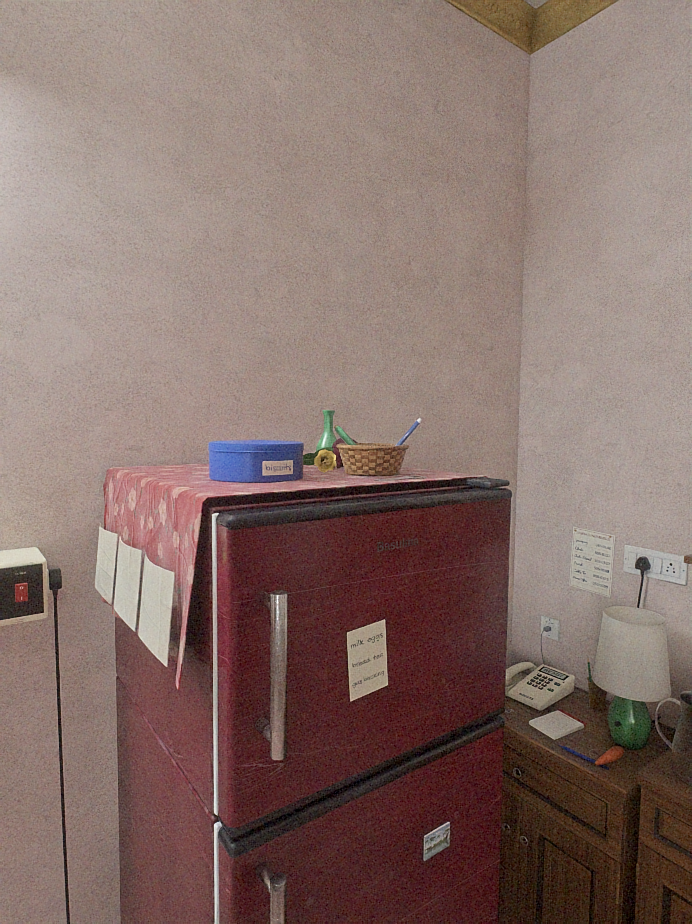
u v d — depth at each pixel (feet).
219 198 4.495
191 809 2.858
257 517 2.440
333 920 2.832
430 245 5.872
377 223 5.445
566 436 6.398
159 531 3.025
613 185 5.863
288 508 2.595
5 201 3.648
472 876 3.470
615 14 5.788
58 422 3.911
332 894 2.817
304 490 2.838
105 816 4.267
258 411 4.816
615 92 5.814
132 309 4.155
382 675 2.917
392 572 2.922
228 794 2.470
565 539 6.451
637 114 5.641
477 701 3.394
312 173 4.984
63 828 3.893
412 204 5.692
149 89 4.129
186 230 4.354
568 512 6.409
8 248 3.674
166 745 3.161
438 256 5.950
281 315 4.889
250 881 2.530
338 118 5.109
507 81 6.417
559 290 6.411
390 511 2.887
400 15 5.453
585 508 6.237
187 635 2.823
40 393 3.834
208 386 4.538
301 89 4.868
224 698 2.464
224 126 4.482
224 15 4.426
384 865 3.019
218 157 4.469
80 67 3.855
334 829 2.799
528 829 5.368
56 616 3.776
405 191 5.627
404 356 5.755
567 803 5.020
